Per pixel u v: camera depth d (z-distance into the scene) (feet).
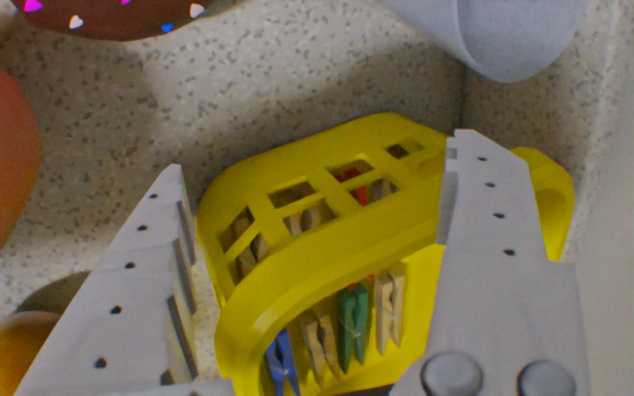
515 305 0.189
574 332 0.176
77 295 0.249
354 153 0.748
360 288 1.035
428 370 0.165
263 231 0.629
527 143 0.841
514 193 0.306
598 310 0.906
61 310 0.779
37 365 0.209
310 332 1.008
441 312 0.189
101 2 0.475
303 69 0.770
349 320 1.049
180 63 0.675
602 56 0.636
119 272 0.264
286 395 1.175
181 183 0.351
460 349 0.175
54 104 0.617
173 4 0.511
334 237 0.554
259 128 0.788
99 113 0.655
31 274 0.721
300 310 0.523
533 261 0.207
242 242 0.645
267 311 0.513
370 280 1.092
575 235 0.830
